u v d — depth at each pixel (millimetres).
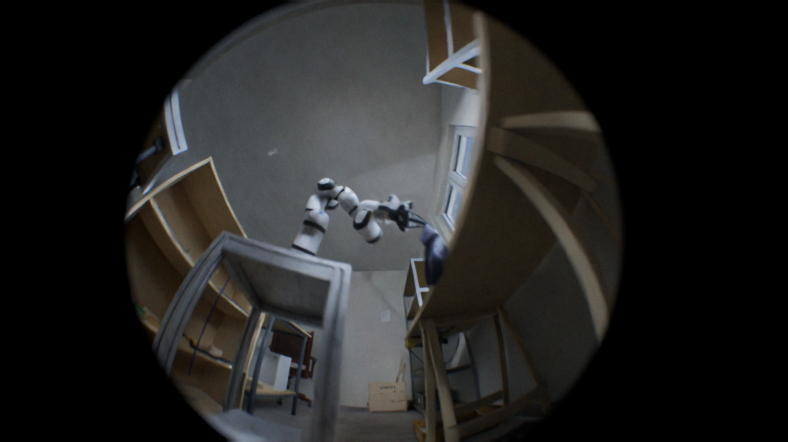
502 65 101
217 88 796
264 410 519
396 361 1834
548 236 351
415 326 790
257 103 1164
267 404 663
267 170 1801
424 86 1181
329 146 1673
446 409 299
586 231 222
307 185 2002
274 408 636
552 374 205
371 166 1858
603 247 141
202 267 213
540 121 93
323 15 487
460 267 433
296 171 1857
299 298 484
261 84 1004
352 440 405
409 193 2099
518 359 456
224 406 155
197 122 1005
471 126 949
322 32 677
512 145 166
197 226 548
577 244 76
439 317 709
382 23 634
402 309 2520
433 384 516
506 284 539
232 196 2003
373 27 678
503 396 369
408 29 677
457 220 341
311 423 110
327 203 911
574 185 212
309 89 1182
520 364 426
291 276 330
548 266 419
